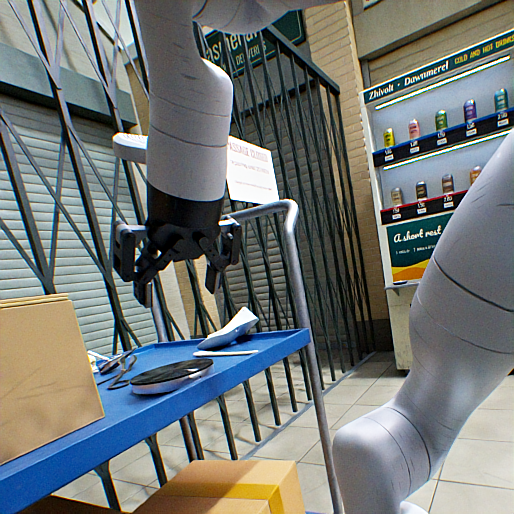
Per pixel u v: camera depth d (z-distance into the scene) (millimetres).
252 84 1854
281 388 2579
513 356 227
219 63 3405
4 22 2857
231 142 1665
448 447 344
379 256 2993
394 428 342
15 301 365
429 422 343
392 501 314
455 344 226
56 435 384
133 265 367
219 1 262
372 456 317
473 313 210
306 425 1875
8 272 2740
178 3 244
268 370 1802
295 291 793
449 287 216
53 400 384
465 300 210
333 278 3449
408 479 325
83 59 3380
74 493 1563
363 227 2999
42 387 376
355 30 2795
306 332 777
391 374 2485
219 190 358
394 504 315
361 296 3148
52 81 1029
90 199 1091
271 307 3861
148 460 1768
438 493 1172
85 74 3386
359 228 3016
